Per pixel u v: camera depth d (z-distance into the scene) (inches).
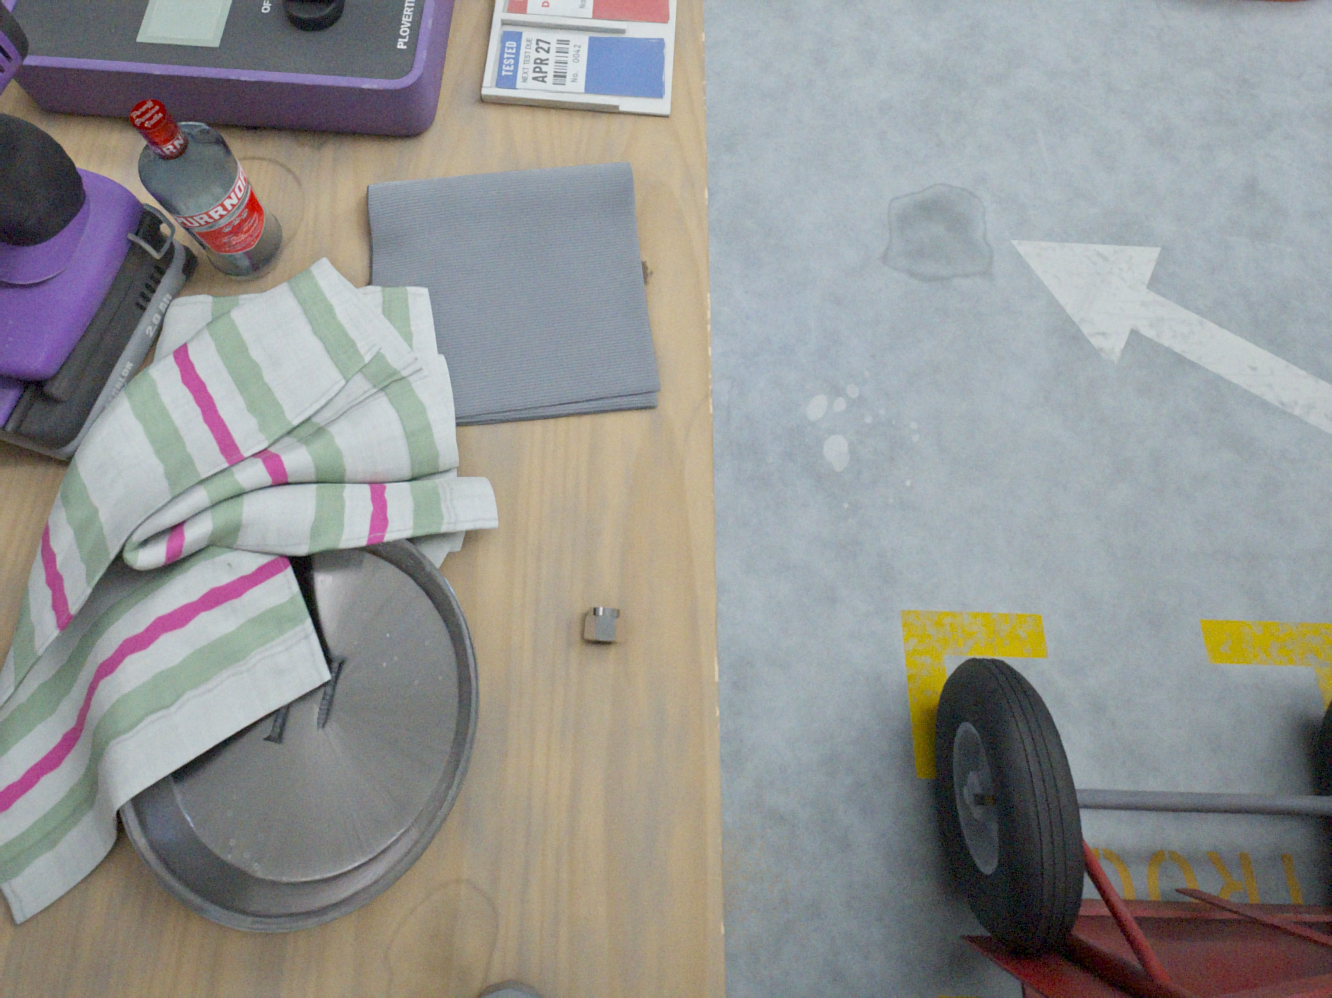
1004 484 54.37
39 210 17.60
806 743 48.49
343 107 22.35
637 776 17.83
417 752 17.51
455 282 21.74
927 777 47.97
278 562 17.90
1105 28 68.51
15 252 18.04
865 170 62.98
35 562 18.39
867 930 45.18
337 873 16.67
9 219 17.13
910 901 45.72
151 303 20.70
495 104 24.11
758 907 45.45
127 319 19.96
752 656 50.16
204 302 21.31
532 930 16.77
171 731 16.62
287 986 16.34
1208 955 44.92
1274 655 50.85
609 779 17.80
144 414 19.35
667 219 22.84
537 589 19.20
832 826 46.96
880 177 62.78
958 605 51.51
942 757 46.55
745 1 68.74
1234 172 63.62
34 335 18.00
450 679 18.04
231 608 17.61
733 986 44.12
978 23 68.42
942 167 63.22
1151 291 59.75
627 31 25.00
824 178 62.64
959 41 67.69
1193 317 59.06
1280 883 46.42
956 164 63.35
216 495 17.41
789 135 63.99
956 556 52.61
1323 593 52.27
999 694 42.28
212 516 17.32
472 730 16.73
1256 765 48.59
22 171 16.86
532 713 18.24
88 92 22.48
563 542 19.60
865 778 47.89
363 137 23.60
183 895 15.60
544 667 18.59
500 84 24.14
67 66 21.54
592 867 17.20
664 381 21.12
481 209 22.16
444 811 16.20
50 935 16.56
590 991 16.42
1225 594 52.11
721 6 68.49
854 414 55.89
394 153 23.43
